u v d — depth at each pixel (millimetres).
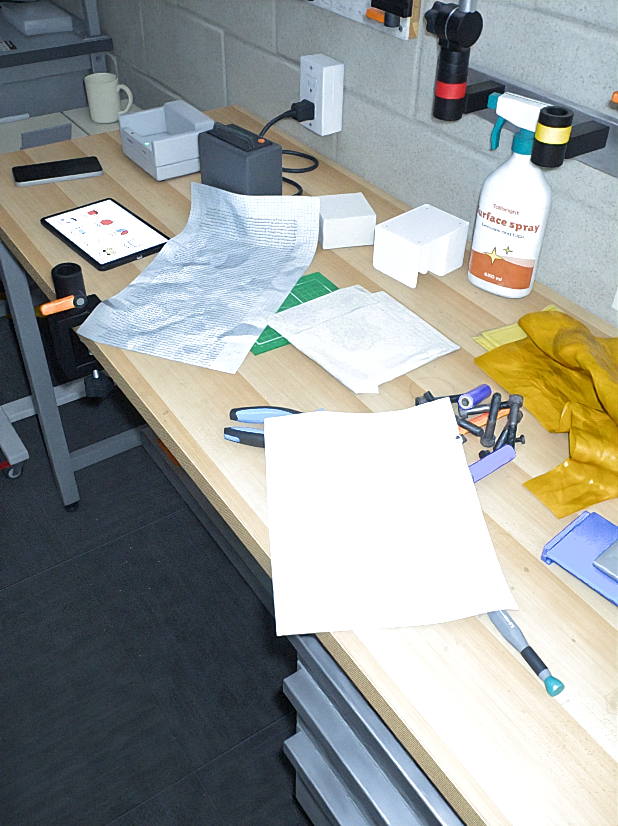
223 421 919
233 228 1247
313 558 766
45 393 1756
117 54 2156
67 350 1072
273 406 914
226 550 1729
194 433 903
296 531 792
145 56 2017
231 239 1249
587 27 962
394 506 820
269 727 1570
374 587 741
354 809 919
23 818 1432
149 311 1090
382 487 840
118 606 1783
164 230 1272
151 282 1148
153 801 1458
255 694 1624
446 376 990
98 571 1857
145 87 2080
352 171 1456
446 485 841
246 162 1161
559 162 932
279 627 707
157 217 1305
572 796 598
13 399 2331
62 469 1901
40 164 1438
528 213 1044
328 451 862
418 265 1120
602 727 640
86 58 2170
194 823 1430
